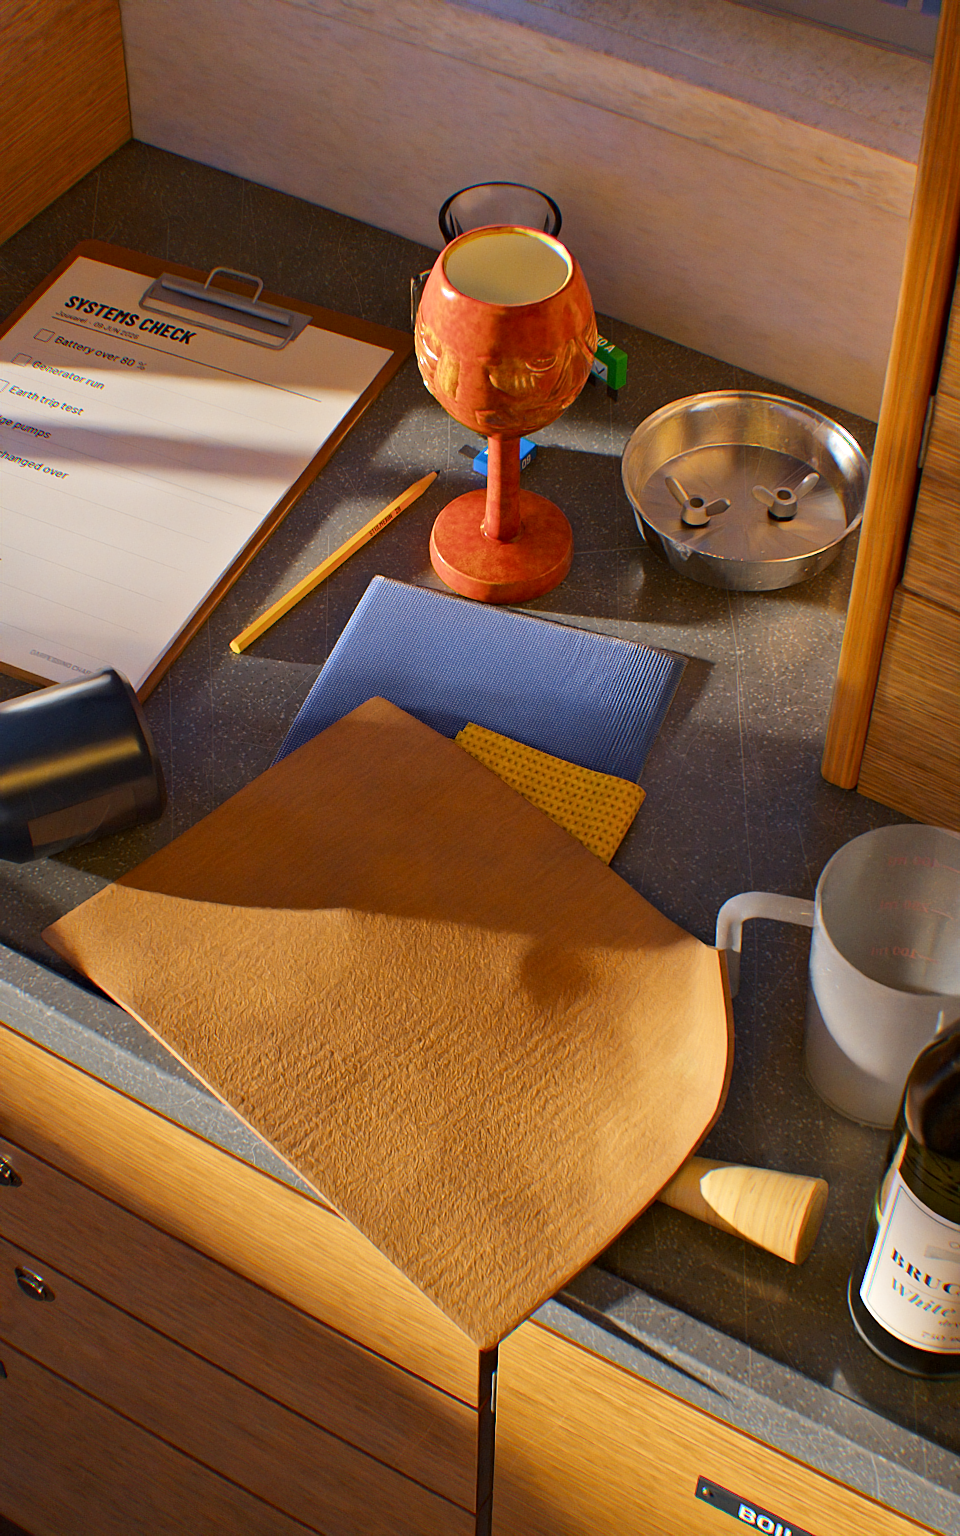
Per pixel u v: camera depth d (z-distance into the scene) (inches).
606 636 48.50
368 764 45.96
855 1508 39.37
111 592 49.36
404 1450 48.64
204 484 51.37
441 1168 40.07
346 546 49.98
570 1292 38.69
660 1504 43.55
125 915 44.05
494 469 48.05
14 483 51.48
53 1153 48.10
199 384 53.44
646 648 48.27
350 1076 41.31
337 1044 41.74
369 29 52.80
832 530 49.92
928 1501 36.71
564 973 42.76
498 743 46.22
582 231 53.85
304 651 48.48
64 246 57.02
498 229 45.20
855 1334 38.74
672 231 52.37
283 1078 41.23
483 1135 40.60
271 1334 48.23
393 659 48.15
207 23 55.73
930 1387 38.08
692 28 50.40
